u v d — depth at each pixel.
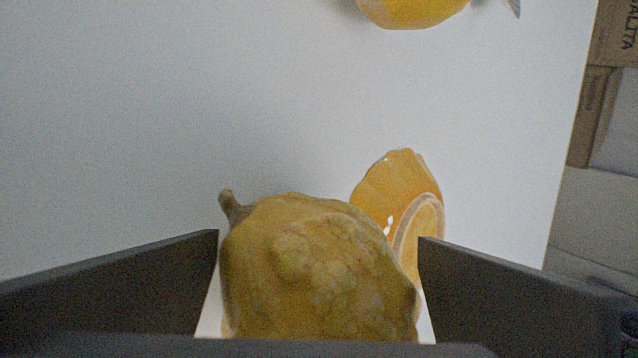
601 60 1.458
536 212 0.482
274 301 0.088
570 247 2.312
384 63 0.161
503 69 0.262
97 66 0.085
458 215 0.278
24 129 0.078
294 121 0.133
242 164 0.122
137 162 0.097
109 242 0.098
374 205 0.169
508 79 0.274
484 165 0.288
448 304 0.085
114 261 0.052
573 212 2.129
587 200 2.012
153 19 0.090
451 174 0.247
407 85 0.179
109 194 0.094
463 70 0.217
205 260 0.098
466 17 0.202
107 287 0.051
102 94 0.087
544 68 0.332
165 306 0.071
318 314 0.085
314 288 0.086
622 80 1.745
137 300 0.060
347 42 0.141
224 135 0.114
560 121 0.437
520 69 0.287
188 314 0.085
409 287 0.099
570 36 0.366
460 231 0.291
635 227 1.908
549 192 0.508
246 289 0.093
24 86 0.076
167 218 0.108
